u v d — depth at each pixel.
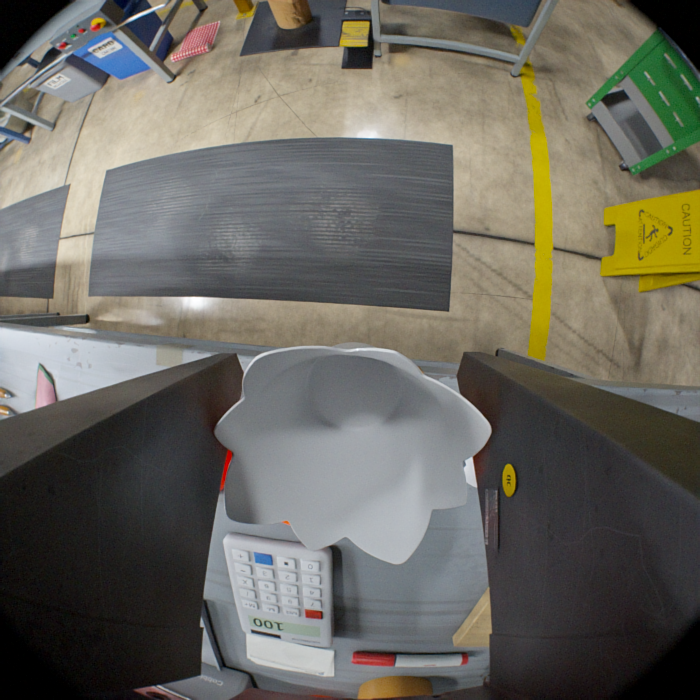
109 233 1.206
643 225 0.803
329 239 1.130
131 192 1.178
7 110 0.769
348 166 1.098
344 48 1.035
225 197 1.148
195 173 1.148
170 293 1.200
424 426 0.103
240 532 0.281
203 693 0.247
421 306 1.126
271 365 0.074
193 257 1.180
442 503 0.087
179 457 0.061
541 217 1.056
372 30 0.947
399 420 0.120
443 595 0.270
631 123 0.883
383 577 0.273
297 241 1.141
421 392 0.099
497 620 0.051
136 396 0.051
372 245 1.119
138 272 1.206
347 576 0.276
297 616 0.266
